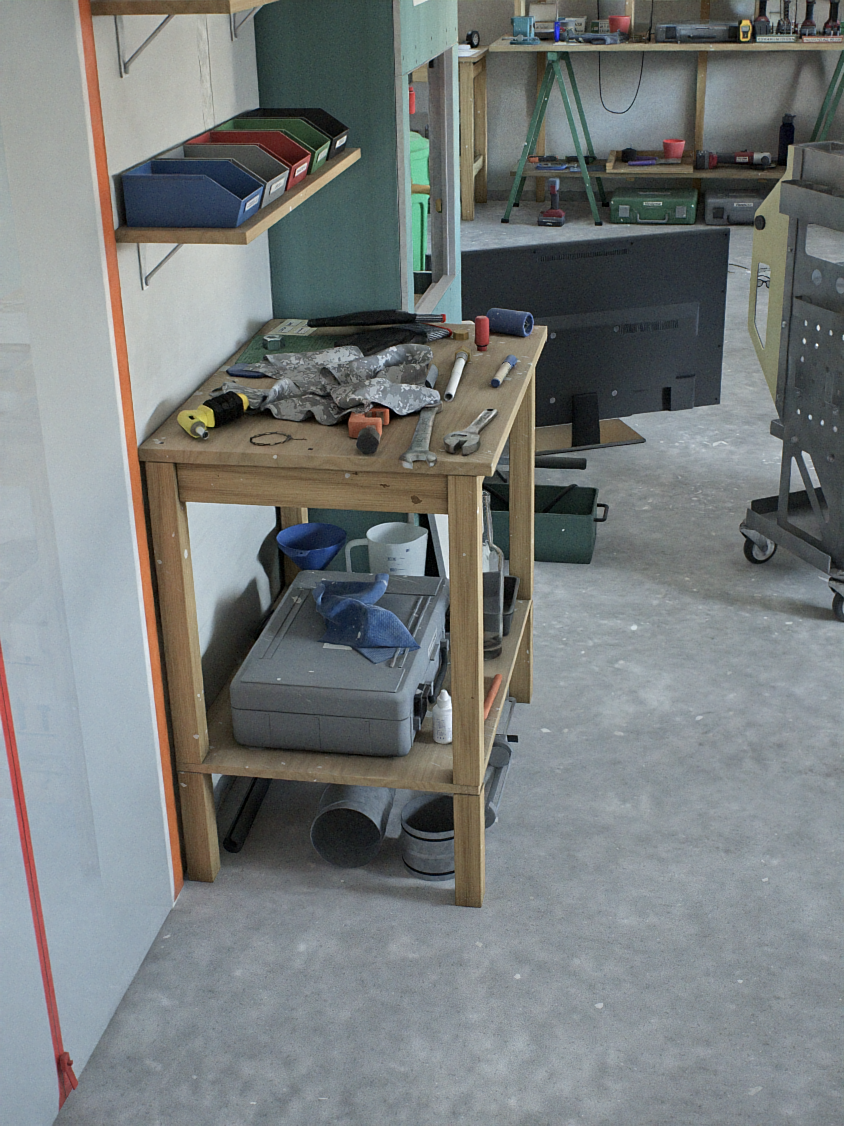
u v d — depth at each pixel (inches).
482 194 318.69
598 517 160.91
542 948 96.25
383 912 100.00
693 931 97.44
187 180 84.74
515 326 110.35
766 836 106.87
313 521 124.93
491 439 90.70
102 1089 85.81
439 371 103.54
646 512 161.86
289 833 108.59
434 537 125.46
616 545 154.05
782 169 291.91
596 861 104.63
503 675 109.73
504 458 150.60
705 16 298.12
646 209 294.22
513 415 95.82
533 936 97.36
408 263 115.19
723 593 143.18
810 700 124.28
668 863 104.22
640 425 187.58
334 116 111.15
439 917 99.38
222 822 110.07
